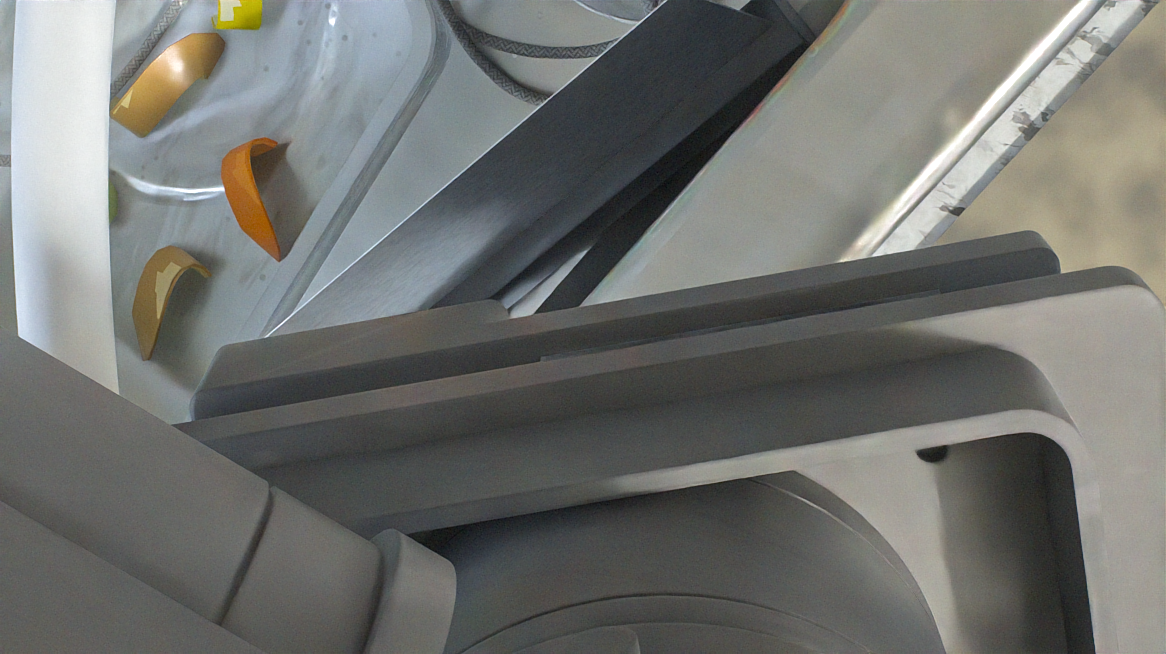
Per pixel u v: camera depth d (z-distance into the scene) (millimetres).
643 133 678
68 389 139
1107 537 220
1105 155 490
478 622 187
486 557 201
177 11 737
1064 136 492
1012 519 220
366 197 734
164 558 130
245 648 124
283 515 141
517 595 188
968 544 221
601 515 200
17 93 183
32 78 181
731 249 513
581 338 233
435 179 728
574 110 606
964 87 495
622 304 237
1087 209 492
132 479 134
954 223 500
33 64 181
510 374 221
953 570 221
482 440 216
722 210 513
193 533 133
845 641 182
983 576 222
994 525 220
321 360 238
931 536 220
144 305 742
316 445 219
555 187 668
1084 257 494
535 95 712
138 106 730
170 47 725
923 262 232
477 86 721
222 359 245
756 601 183
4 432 131
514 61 717
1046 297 214
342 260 739
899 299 230
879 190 503
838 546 204
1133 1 488
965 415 199
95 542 128
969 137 498
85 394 140
